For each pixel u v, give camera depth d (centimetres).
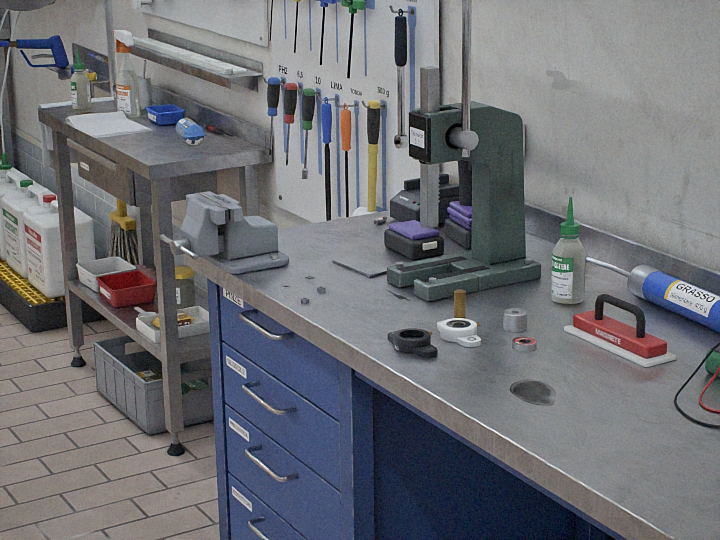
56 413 436.0
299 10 362.6
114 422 429.0
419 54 317.8
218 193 430.7
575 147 279.2
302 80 367.5
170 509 375.1
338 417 251.3
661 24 252.5
